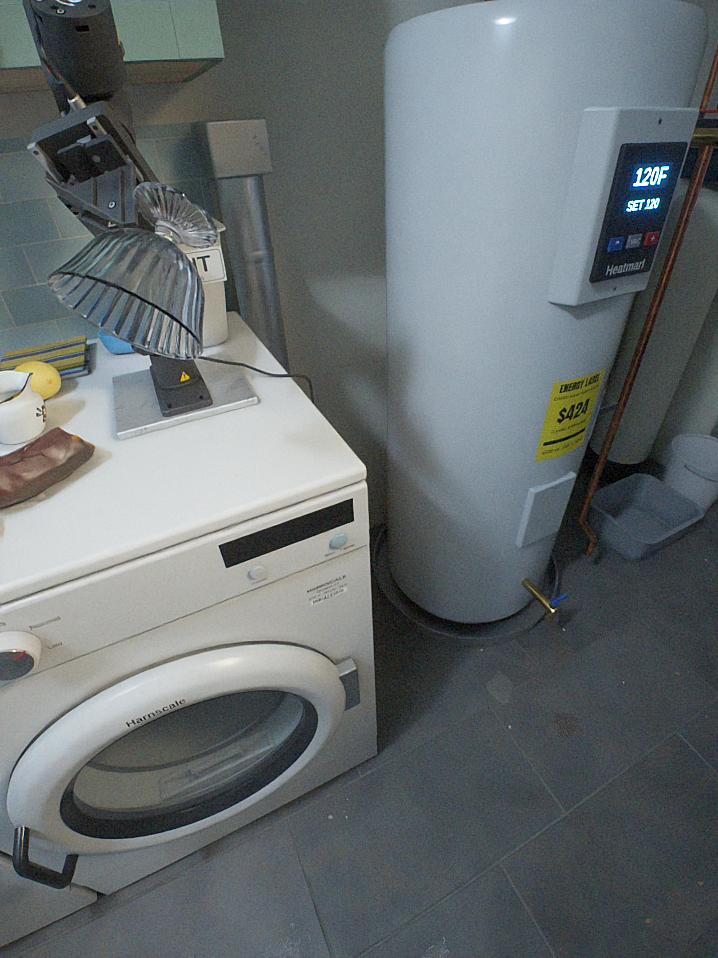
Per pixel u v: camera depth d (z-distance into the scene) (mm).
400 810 1085
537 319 814
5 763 578
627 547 1631
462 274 806
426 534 1253
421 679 1346
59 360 817
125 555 480
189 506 521
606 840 1013
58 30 335
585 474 2064
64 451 551
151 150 891
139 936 911
